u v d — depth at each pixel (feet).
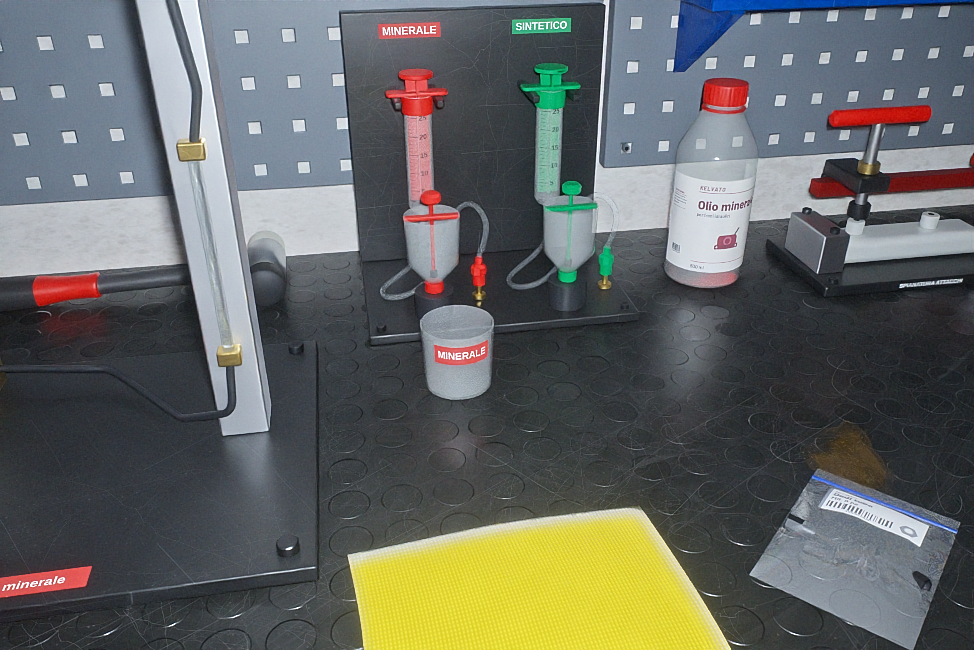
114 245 2.548
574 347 2.115
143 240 2.557
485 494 1.623
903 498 1.609
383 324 2.140
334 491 1.633
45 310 2.302
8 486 1.601
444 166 2.408
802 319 2.239
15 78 2.212
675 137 2.627
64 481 1.613
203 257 1.541
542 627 1.334
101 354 2.094
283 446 1.706
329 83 2.360
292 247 2.653
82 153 2.333
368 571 1.441
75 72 2.230
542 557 1.468
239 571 1.406
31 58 2.196
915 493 1.622
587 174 2.500
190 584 1.384
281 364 1.986
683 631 1.326
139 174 2.388
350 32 2.187
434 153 2.384
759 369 2.020
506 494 1.623
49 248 2.517
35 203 2.378
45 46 2.253
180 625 1.348
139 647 1.311
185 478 1.619
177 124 1.419
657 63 2.501
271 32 2.268
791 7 2.114
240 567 1.414
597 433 1.795
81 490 1.590
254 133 2.461
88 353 2.099
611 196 2.766
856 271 2.424
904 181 2.514
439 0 2.305
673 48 2.488
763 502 1.600
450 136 2.369
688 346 2.117
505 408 1.879
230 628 1.342
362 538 1.519
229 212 1.508
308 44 2.300
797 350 2.097
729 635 1.326
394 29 2.202
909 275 2.399
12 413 1.814
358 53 2.216
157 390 1.890
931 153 2.905
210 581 1.389
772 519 1.559
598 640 1.311
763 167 2.814
